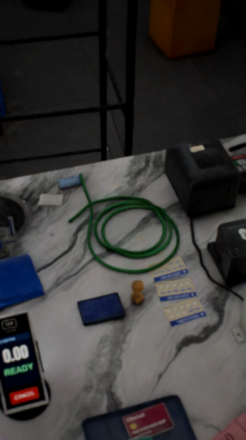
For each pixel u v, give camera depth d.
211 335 1.318
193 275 1.429
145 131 3.246
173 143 3.181
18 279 1.399
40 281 1.406
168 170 1.625
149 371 1.257
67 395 1.219
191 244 1.494
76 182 1.615
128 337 1.312
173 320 1.342
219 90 3.508
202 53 3.773
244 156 1.685
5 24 3.984
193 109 3.383
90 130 3.246
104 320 1.334
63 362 1.269
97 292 1.392
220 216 1.560
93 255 1.459
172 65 3.679
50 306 1.365
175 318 1.346
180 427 1.172
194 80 3.574
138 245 1.490
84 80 3.561
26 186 1.627
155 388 1.231
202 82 3.561
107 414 1.180
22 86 3.513
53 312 1.354
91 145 3.162
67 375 1.249
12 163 3.060
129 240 1.501
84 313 1.340
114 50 3.785
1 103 3.011
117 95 2.239
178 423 1.177
